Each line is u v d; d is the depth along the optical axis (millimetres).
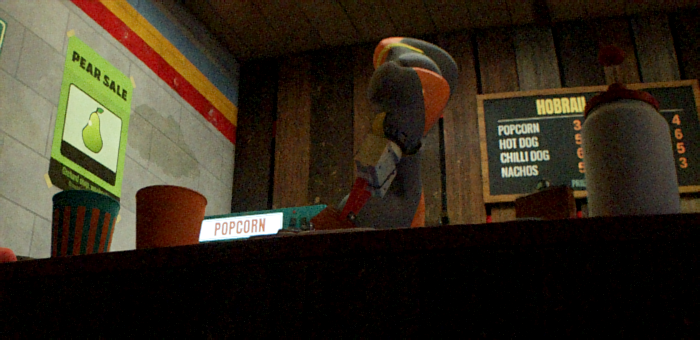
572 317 749
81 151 2751
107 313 1090
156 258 1086
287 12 3383
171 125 3287
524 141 2970
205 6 3425
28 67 2514
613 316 722
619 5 2742
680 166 2549
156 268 1082
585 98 2839
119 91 2962
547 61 2990
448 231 867
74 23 2729
